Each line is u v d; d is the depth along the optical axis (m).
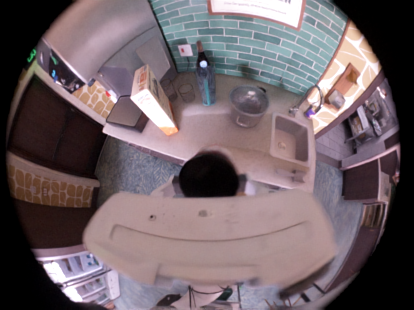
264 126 0.513
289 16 0.131
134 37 0.279
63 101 0.706
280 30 0.234
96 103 1.232
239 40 0.391
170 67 0.623
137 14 0.192
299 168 0.423
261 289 0.677
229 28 0.336
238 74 0.627
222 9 0.229
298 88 0.498
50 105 0.491
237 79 0.633
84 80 0.193
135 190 1.468
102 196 1.529
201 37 0.430
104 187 1.576
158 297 0.768
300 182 0.376
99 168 1.723
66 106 0.821
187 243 0.055
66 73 0.125
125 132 0.645
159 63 0.523
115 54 0.255
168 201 0.085
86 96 0.999
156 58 0.476
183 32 0.408
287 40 0.265
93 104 1.182
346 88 0.215
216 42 0.444
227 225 0.063
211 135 0.541
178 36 0.438
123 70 0.411
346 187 0.776
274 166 0.451
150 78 0.347
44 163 0.498
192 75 0.703
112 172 1.632
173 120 0.538
